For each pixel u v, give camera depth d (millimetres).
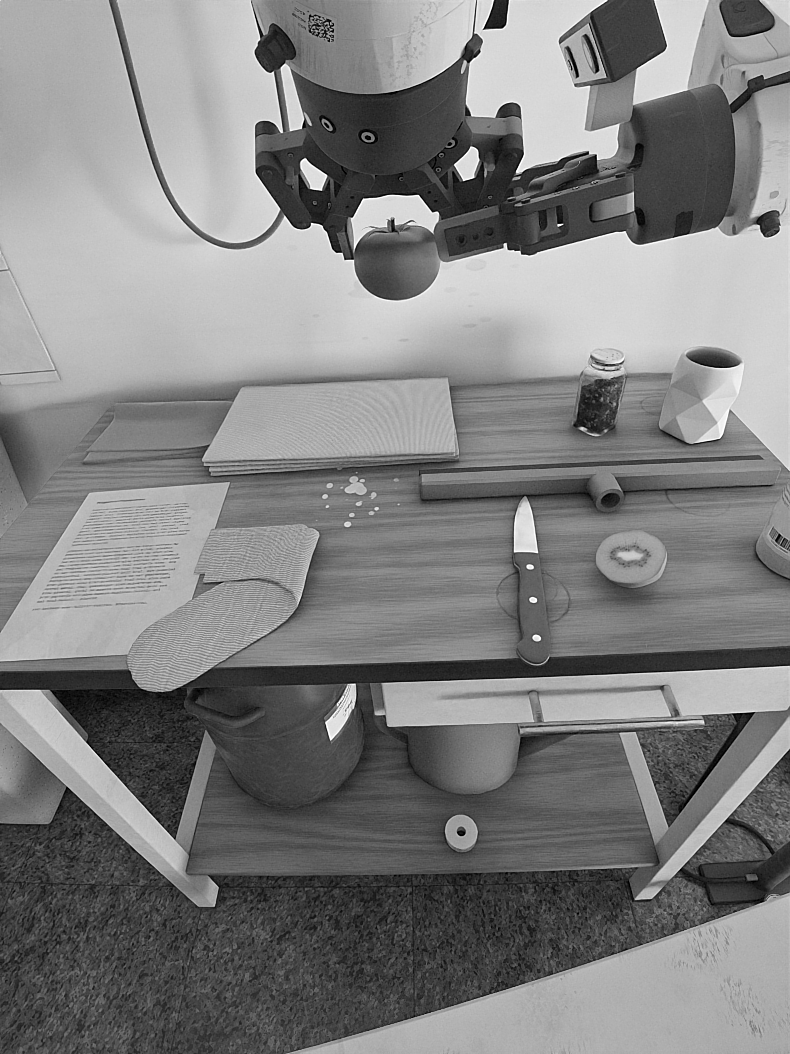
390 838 921
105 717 1355
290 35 168
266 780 880
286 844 922
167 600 509
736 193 285
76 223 683
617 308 755
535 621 453
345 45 164
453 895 1016
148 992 920
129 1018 892
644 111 277
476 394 791
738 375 602
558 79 586
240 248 646
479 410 754
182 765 1248
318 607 493
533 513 576
